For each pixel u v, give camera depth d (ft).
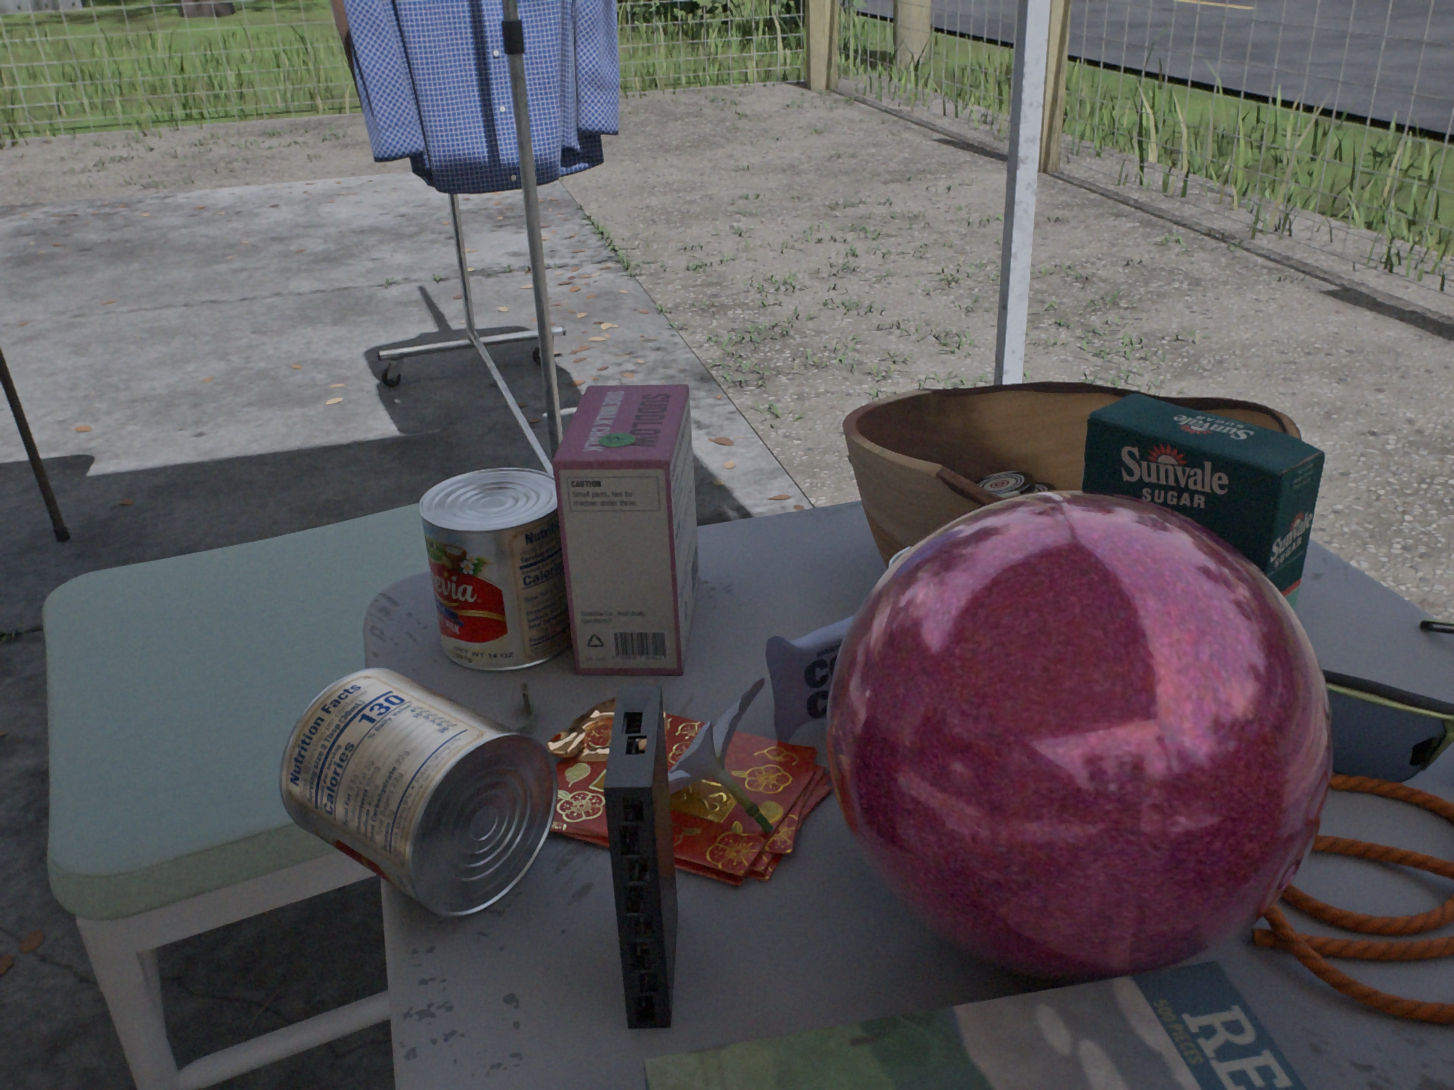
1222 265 13.328
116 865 3.628
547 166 7.937
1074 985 1.414
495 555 2.222
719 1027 1.586
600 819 1.917
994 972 1.649
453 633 2.330
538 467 9.260
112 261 15.207
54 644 4.739
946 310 12.287
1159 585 1.367
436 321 12.560
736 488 8.810
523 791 1.793
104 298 13.758
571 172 8.130
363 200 17.797
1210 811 1.309
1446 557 7.585
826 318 12.203
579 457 2.120
